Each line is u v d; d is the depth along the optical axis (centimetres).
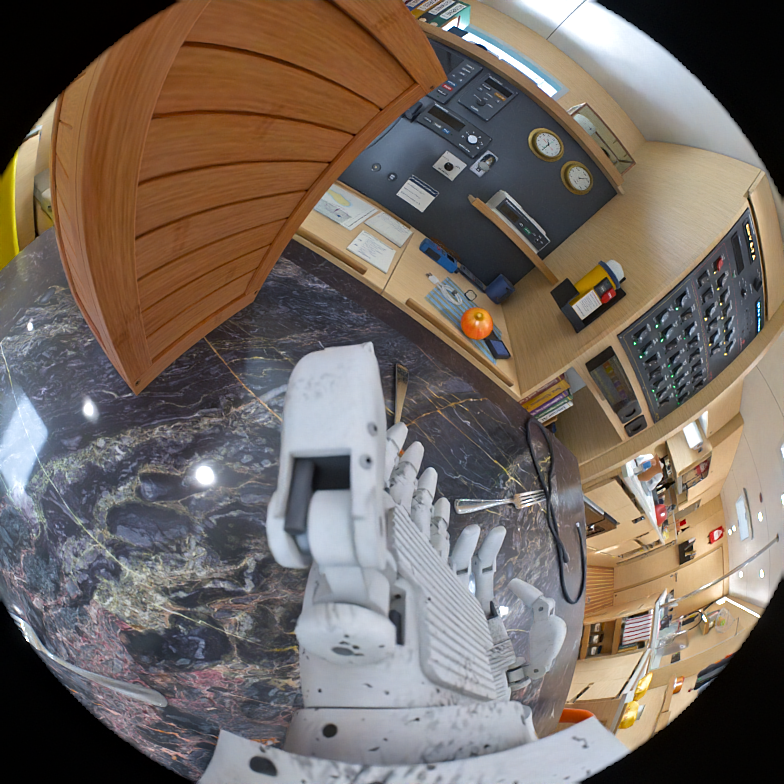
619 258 49.6
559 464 54.9
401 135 64.5
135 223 6.5
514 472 41.6
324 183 18.4
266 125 8.0
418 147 67.1
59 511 7.1
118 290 8.1
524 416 54.3
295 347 29.6
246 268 21.5
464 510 30.9
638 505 94.2
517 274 93.5
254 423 22.8
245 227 15.7
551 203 69.1
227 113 5.6
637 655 40.6
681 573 122.1
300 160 13.6
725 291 22.1
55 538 5.6
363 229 64.9
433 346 46.3
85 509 9.3
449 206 81.5
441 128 58.3
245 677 9.6
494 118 52.0
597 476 76.3
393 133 64.3
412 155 69.8
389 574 5.3
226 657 10.1
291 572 17.7
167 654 7.2
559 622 10.2
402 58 6.8
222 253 16.0
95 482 11.0
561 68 29.2
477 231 85.8
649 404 55.1
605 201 59.1
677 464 114.6
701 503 143.8
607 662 54.4
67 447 10.0
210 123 5.3
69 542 6.6
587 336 53.3
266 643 12.8
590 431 84.9
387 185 79.9
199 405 20.3
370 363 5.7
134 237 6.8
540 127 48.8
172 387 19.3
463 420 40.3
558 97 43.2
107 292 7.3
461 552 15.0
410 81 10.2
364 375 5.3
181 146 5.3
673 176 26.6
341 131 13.2
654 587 150.1
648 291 38.3
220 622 12.0
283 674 11.4
